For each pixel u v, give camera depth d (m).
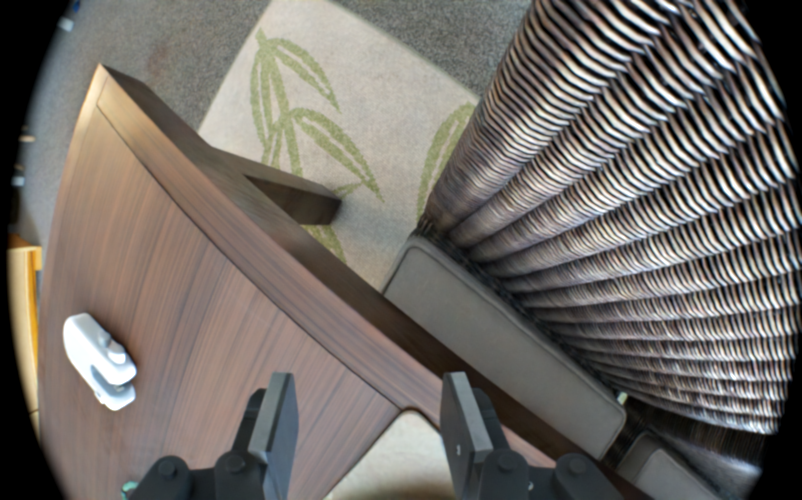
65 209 0.219
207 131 0.982
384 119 0.940
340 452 0.206
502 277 0.489
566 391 0.454
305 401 0.205
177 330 0.211
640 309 0.270
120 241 0.212
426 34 0.921
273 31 0.949
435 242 0.524
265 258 0.203
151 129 0.206
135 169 0.208
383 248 0.958
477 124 0.235
